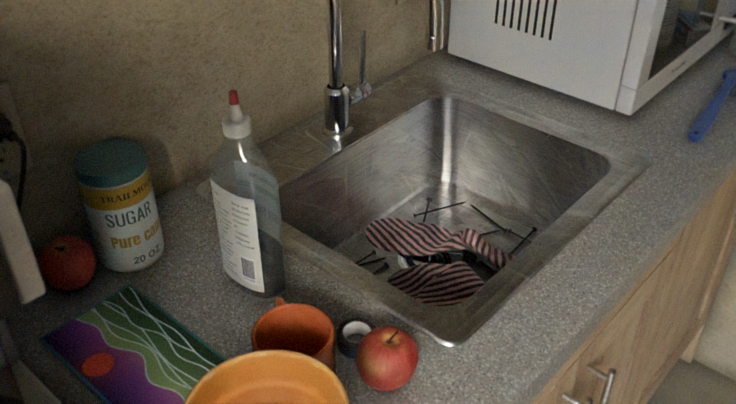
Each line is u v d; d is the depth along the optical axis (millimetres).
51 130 928
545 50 1311
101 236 933
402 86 1375
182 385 809
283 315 781
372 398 798
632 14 1175
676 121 1269
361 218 1299
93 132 975
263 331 771
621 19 1190
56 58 895
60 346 856
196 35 1040
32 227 961
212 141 1141
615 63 1231
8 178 909
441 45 1016
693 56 1397
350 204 1261
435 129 1373
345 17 1262
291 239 1013
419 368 831
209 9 1039
